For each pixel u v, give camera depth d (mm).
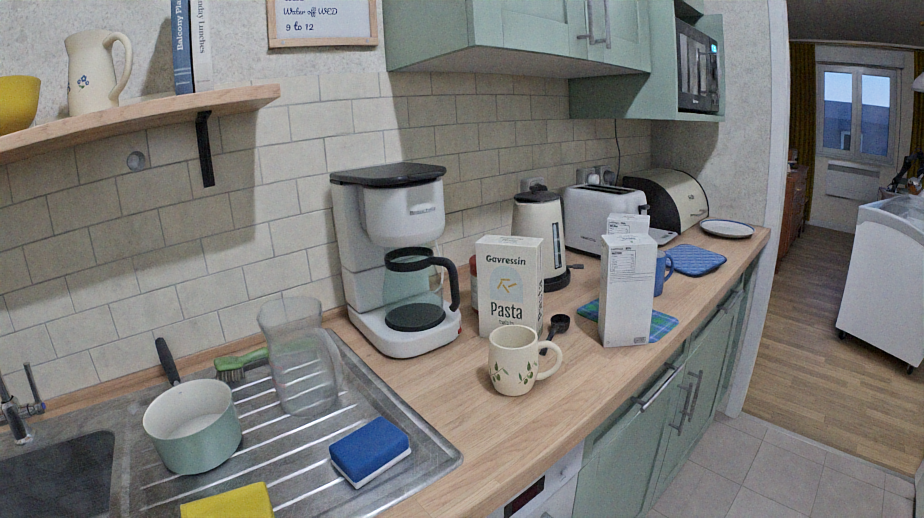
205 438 466
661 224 1415
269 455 520
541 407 596
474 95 1077
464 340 811
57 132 376
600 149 1495
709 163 1546
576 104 1303
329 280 921
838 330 2089
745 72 1312
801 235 4100
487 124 1125
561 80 1287
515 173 1229
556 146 1327
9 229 466
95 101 442
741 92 1350
